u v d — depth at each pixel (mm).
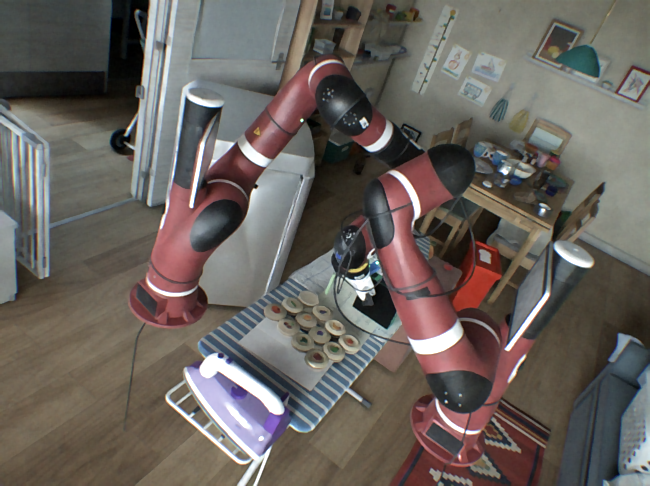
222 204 1189
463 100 5227
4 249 2107
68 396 2026
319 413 1236
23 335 2190
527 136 4753
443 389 968
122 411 2046
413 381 2704
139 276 2705
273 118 1254
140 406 2089
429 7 5087
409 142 1224
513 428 2644
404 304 926
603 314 3965
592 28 4440
